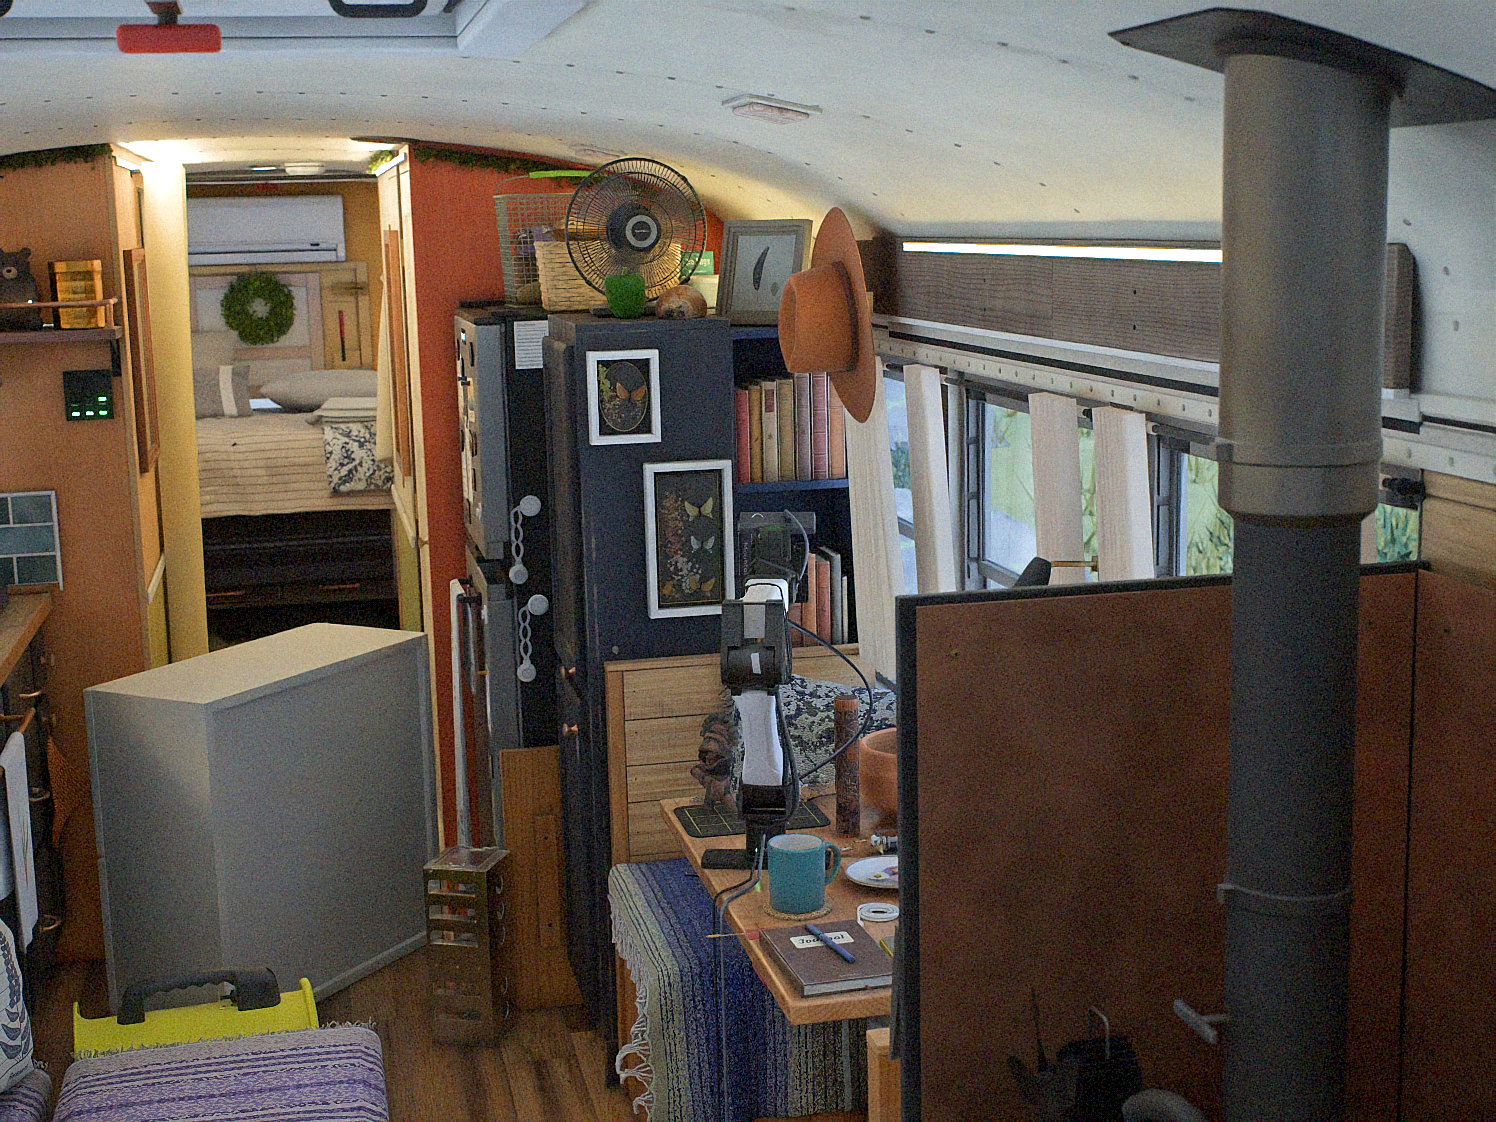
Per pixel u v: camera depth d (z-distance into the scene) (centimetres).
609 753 387.6
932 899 187.1
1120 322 258.6
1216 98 178.6
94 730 429.6
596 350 377.6
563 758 424.0
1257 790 161.1
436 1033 426.2
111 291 457.1
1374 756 194.9
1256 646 159.3
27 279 442.6
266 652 461.1
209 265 864.7
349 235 875.5
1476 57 138.1
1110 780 189.1
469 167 469.0
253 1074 300.3
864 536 380.6
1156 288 247.1
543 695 435.6
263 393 833.0
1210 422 242.6
